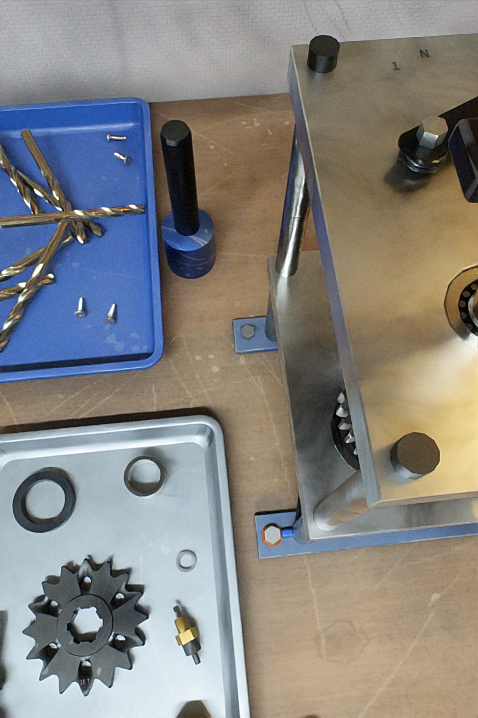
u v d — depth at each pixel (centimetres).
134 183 55.0
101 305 49.8
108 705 38.0
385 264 19.6
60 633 38.7
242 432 45.8
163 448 44.9
